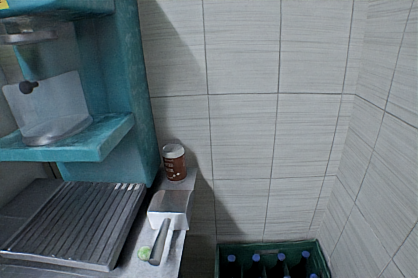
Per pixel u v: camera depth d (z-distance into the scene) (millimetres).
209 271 1030
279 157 698
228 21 519
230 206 806
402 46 382
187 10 510
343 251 637
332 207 744
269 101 614
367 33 492
